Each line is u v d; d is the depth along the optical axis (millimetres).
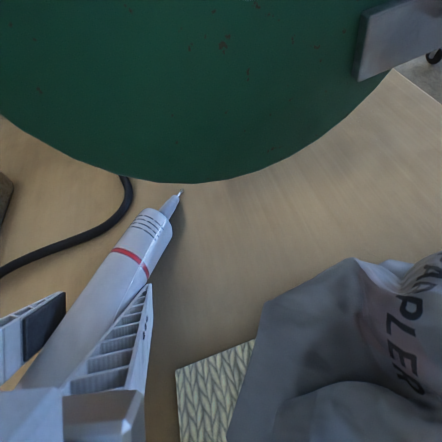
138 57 82
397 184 191
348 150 217
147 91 90
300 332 127
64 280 191
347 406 92
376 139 218
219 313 161
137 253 159
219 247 186
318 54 105
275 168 218
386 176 197
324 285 133
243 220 195
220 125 109
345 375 122
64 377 122
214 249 185
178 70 89
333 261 167
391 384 115
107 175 247
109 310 138
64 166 265
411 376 100
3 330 115
